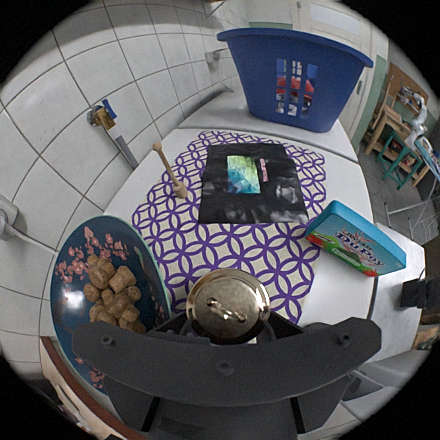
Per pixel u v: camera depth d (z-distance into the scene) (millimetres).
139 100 271
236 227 205
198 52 321
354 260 133
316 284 150
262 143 279
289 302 145
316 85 171
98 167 258
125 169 336
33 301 107
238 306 73
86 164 225
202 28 229
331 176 222
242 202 216
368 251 104
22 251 103
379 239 86
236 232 201
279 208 201
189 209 232
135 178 304
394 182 990
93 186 262
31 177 109
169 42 202
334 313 123
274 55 147
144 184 286
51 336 122
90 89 141
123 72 178
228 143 295
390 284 173
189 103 452
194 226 216
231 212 209
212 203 223
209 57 365
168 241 211
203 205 224
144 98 281
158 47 192
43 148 115
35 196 127
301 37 73
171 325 76
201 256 193
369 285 122
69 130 153
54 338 129
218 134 327
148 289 139
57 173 166
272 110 297
